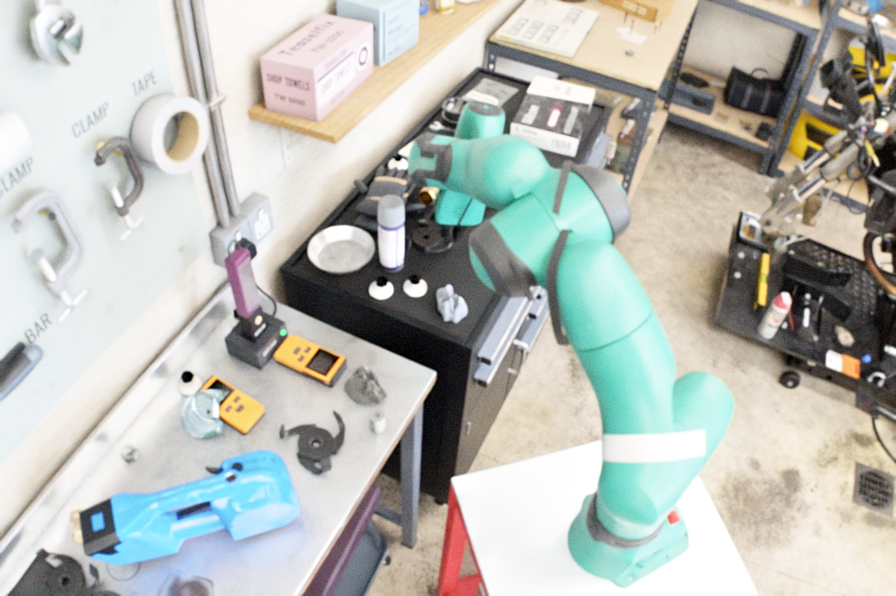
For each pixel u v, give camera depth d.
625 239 2.850
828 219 3.076
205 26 0.954
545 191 0.825
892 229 1.921
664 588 1.019
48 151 0.753
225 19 1.019
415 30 1.358
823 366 2.126
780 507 1.984
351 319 1.417
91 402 1.042
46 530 0.964
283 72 1.102
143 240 0.996
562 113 1.810
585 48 2.162
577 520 1.072
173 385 1.194
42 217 0.782
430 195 1.601
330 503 1.059
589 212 0.801
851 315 2.302
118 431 1.097
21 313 0.798
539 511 1.116
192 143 0.950
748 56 3.466
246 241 1.240
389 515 1.780
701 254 2.817
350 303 1.379
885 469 2.081
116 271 0.959
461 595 1.566
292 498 0.979
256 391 1.201
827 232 3.001
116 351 1.067
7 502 0.898
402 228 1.356
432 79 1.920
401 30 1.310
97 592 0.861
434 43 1.392
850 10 2.611
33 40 0.630
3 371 0.771
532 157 0.853
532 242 0.797
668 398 0.763
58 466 1.000
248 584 0.949
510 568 1.041
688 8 2.545
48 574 0.909
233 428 1.140
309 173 1.478
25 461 0.919
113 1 0.753
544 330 2.470
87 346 0.948
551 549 1.067
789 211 2.061
